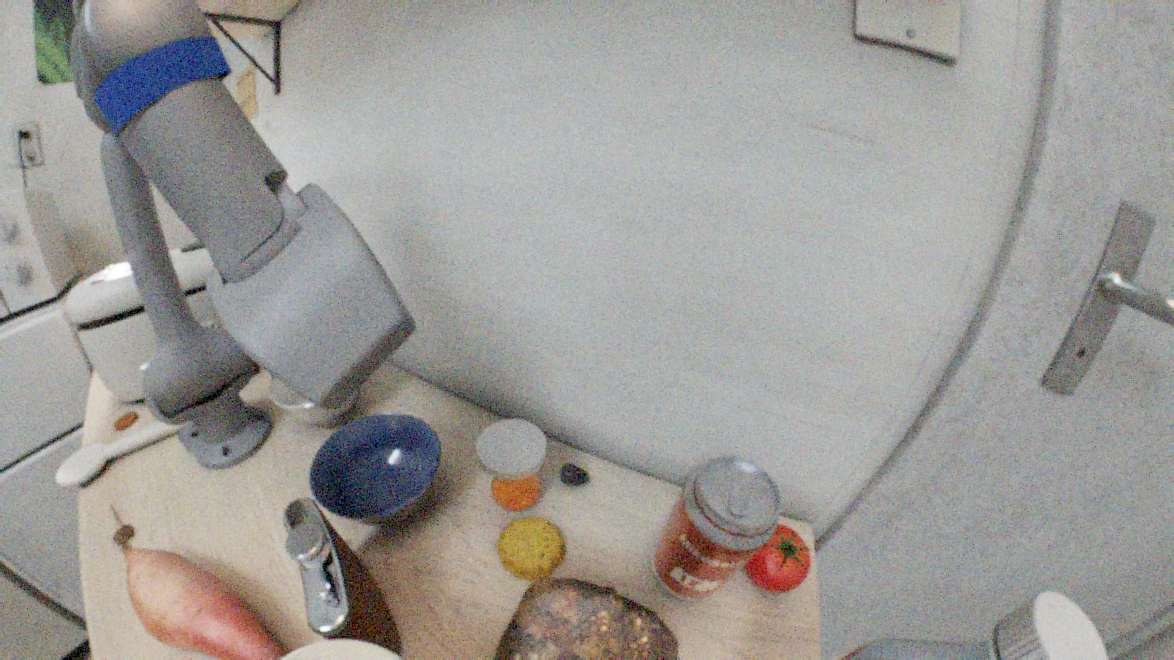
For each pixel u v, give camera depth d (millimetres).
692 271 226
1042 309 98
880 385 184
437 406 394
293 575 177
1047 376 106
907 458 175
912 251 148
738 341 229
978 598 166
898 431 185
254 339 109
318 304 122
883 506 195
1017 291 105
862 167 148
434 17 230
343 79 310
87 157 374
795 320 203
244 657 96
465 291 339
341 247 130
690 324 242
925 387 166
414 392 414
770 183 180
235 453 255
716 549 154
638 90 193
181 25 72
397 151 311
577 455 339
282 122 410
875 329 176
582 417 331
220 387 252
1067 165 65
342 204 394
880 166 142
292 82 362
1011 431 132
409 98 278
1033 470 122
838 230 169
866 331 179
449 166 288
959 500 167
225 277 115
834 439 215
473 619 180
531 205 265
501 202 277
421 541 232
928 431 162
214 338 249
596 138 220
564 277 278
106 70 50
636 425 303
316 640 140
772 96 158
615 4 173
